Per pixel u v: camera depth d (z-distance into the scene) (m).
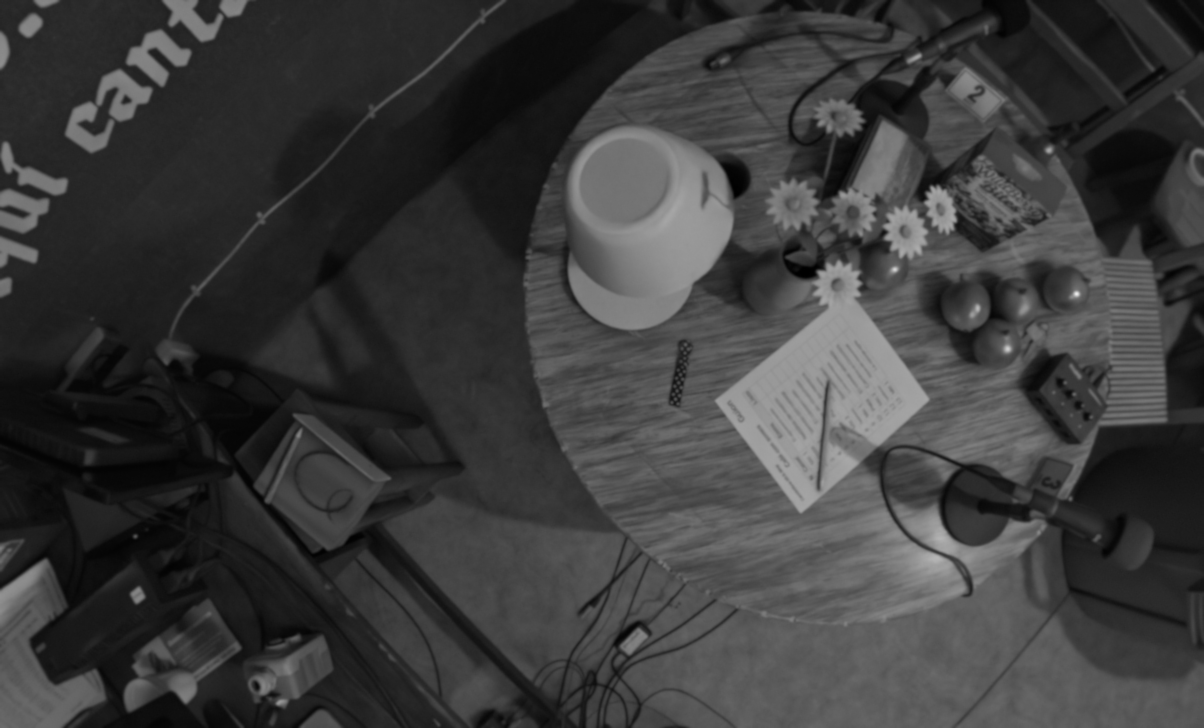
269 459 0.975
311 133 1.221
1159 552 1.253
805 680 1.652
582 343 0.982
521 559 1.685
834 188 1.007
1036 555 1.681
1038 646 1.654
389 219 1.770
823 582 0.948
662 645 1.663
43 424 0.659
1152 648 1.647
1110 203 1.787
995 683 1.646
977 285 0.920
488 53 1.469
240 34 0.856
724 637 1.665
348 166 1.417
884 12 1.646
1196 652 1.169
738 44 1.031
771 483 0.962
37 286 0.877
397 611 1.670
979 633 1.661
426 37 1.249
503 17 1.387
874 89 1.010
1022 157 0.806
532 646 1.663
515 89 1.710
